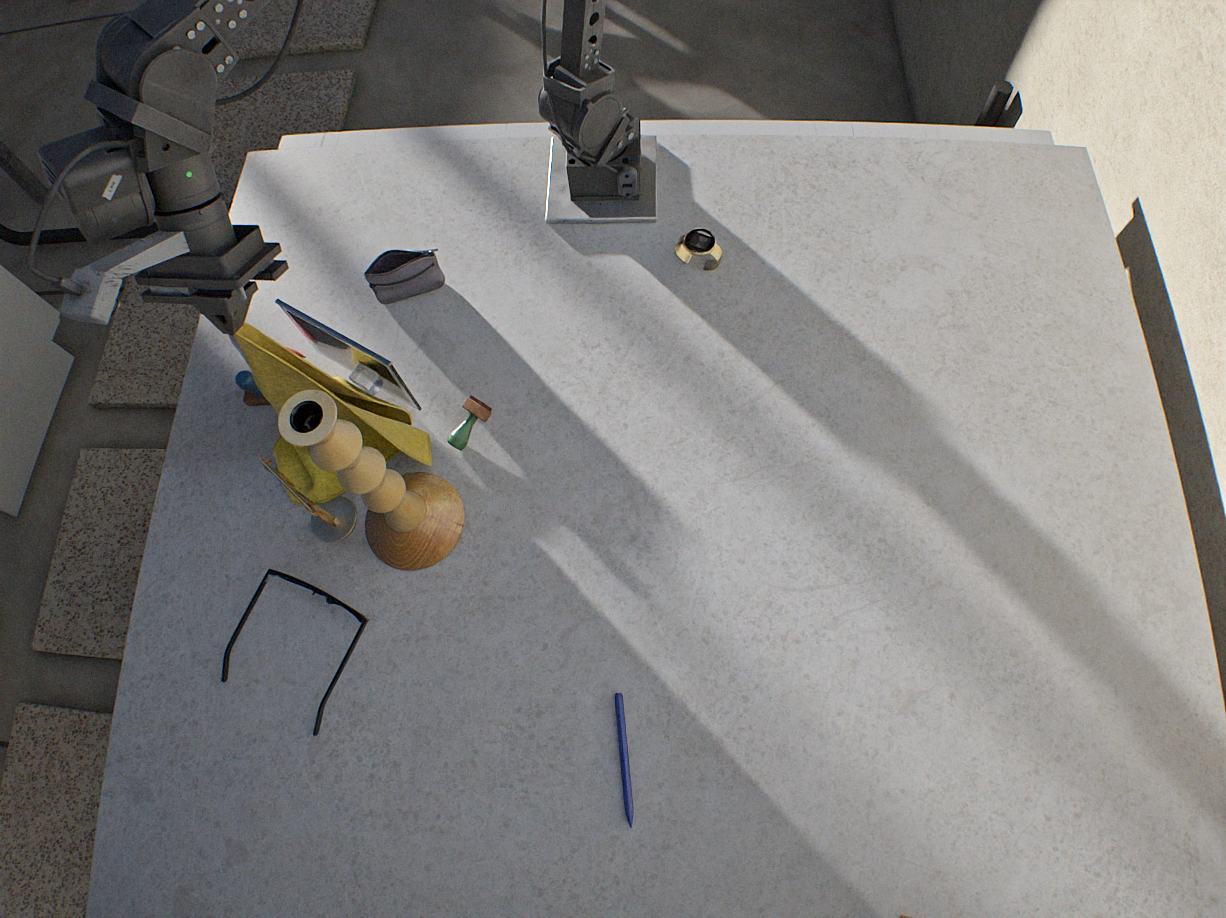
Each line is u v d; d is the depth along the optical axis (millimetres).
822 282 962
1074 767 741
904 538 838
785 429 891
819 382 911
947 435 880
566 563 844
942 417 888
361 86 2123
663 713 782
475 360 940
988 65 1509
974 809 732
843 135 1054
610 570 839
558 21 2185
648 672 798
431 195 1039
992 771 745
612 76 832
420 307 972
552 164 1035
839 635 803
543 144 1063
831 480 866
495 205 1027
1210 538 869
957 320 935
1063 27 1194
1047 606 803
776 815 741
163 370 1770
